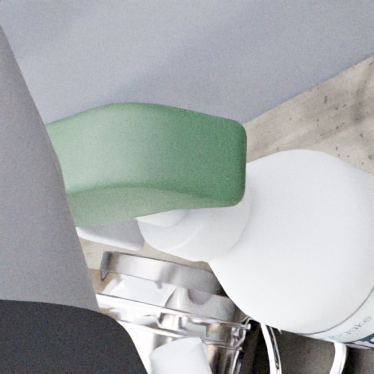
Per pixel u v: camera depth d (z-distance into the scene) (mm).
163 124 247
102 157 245
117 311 430
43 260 69
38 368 57
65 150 254
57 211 73
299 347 485
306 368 479
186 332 431
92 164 246
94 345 62
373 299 333
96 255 611
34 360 58
